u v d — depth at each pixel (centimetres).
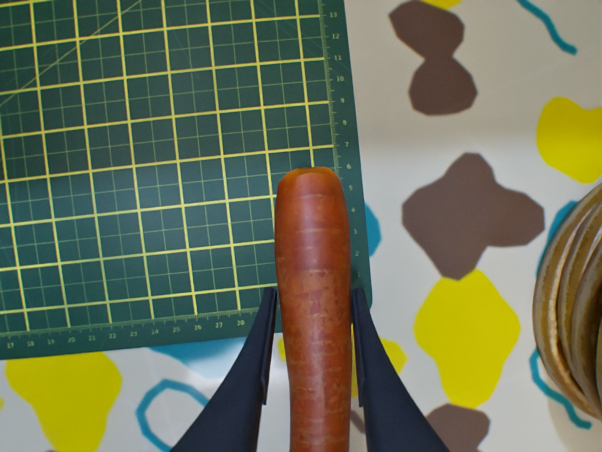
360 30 28.2
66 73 26.8
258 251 28.5
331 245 17.0
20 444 28.5
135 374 28.8
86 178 27.4
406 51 28.6
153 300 28.2
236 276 28.5
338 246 17.2
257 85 27.7
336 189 17.7
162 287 28.2
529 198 29.9
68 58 26.7
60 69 26.8
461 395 30.6
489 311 30.3
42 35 26.5
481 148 29.4
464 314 30.1
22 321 27.7
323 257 16.9
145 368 28.8
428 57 28.7
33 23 26.4
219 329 28.7
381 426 12.4
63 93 26.9
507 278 30.2
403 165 29.1
